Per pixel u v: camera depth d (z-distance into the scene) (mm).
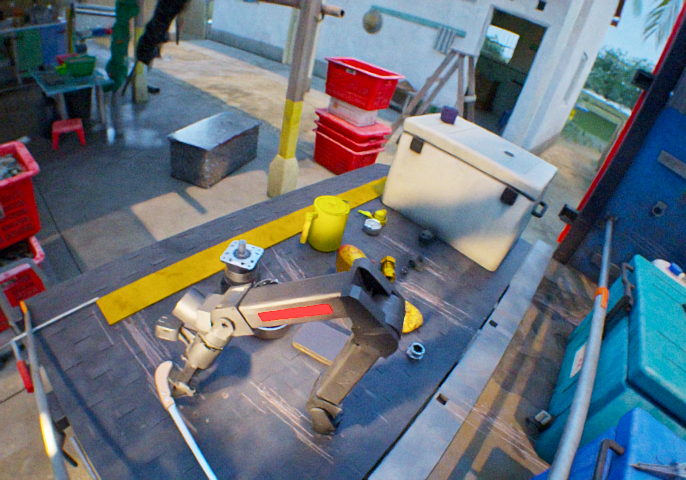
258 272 1013
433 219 1408
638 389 558
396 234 1377
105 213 2189
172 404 677
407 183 1420
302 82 2187
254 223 1238
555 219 3818
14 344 656
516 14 3943
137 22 3204
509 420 839
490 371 955
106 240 2004
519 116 4510
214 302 596
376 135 2956
